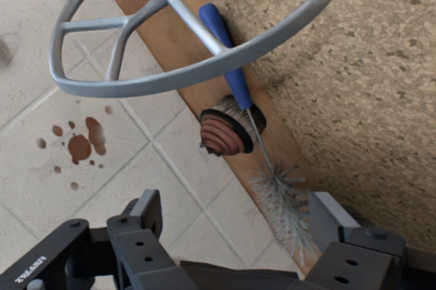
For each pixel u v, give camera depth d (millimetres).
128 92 136
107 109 410
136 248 92
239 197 493
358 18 180
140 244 96
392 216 271
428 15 153
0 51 363
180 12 154
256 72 281
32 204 388
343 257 77
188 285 69
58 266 103
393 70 185
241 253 503
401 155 221
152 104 431
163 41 382
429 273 82
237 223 496
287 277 82
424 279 83
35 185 387
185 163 456
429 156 205
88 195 411
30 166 384
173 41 364
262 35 119
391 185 248
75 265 120
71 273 121
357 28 184
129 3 383
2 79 366
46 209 394
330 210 114
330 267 73
